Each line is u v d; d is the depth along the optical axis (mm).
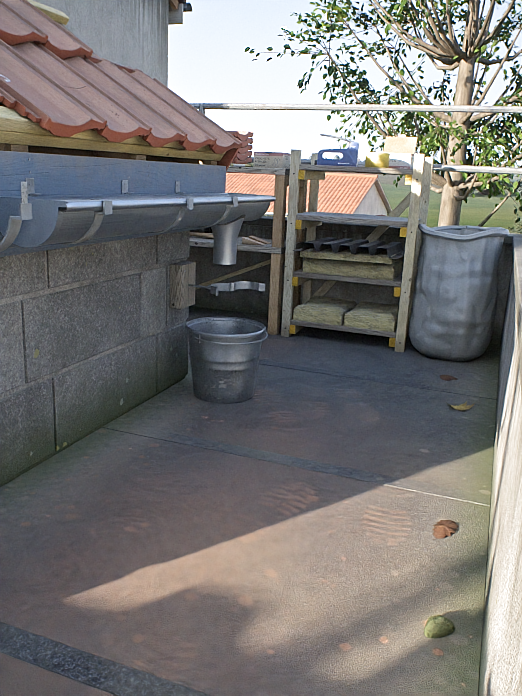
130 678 916
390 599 1121
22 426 1478
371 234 3016
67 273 1561
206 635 1013
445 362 2627
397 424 1934
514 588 635
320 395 2161
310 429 1866
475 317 2524
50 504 1384
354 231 3079
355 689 917
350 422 1934
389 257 2627
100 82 1722
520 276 1550
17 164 1236
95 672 923
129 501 1413
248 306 3383
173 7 6415
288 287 2866
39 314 1481
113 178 1544
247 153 3062
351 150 2699
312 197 3047
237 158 2976
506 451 1144
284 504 1430
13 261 1381
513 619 599
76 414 1672
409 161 2742
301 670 949
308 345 2794
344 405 2076
